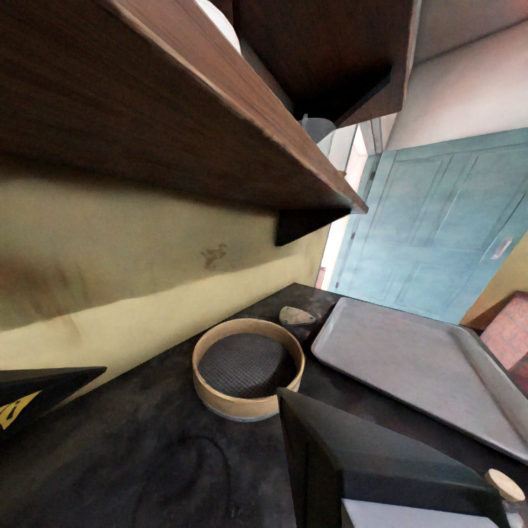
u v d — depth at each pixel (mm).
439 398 259
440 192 1307
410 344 381
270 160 124
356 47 262
